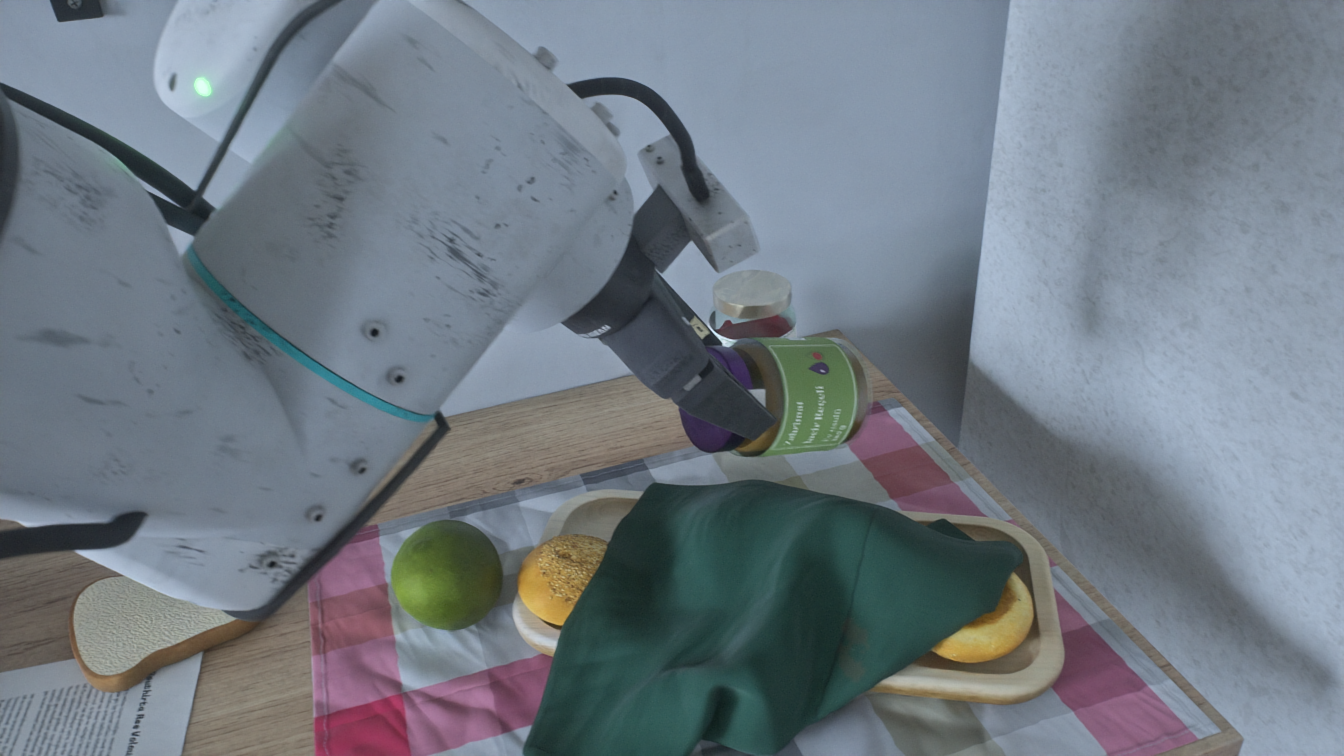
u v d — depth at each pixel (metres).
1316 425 0.635
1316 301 0.616
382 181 0.314
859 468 0.821
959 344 1.077
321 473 0.336
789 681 0.596
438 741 0.620
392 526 0.791
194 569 0.329
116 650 0.679
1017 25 0.825
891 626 0.614
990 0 0.891
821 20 0.850
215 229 0.331
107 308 0.245
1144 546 0.816
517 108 0.316
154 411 0.266
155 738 0.633
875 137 0.922
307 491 0.337
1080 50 0.762
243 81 0.360
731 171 0.892
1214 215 0.676
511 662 0.670
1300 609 0.679
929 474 0.810
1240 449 0.698
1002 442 0.981
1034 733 0.602
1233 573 0.730
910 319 1.039
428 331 0.333
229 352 0.306
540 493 0.816
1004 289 0.922
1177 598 0.792
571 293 0.477
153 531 0.304
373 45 0.322
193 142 0.742
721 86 0.851
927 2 0.873
